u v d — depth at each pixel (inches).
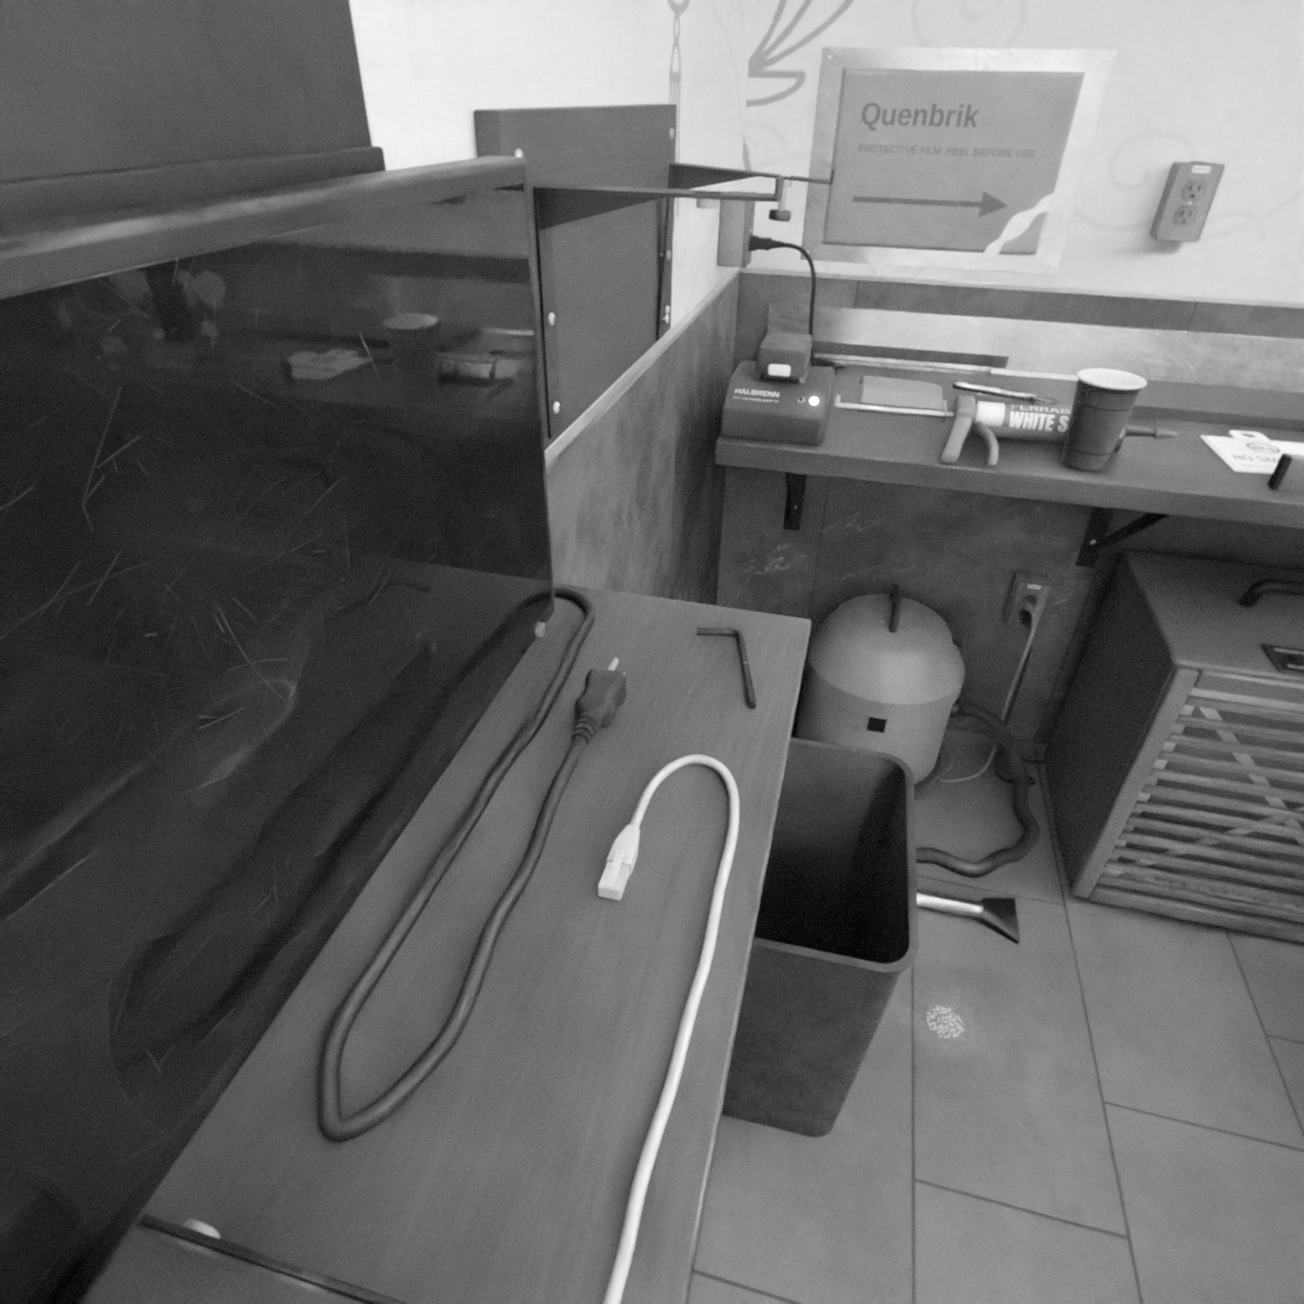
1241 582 61.81
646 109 34.39
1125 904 64.33
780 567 78.68
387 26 18.02
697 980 14.77
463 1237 11.59
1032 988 59.58
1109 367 61.76
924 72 55.58
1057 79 54.04
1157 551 68.91
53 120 11.14
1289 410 54.92
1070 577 72.04
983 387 57.93
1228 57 51.45
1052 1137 51.06
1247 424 54.23
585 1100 13.19
